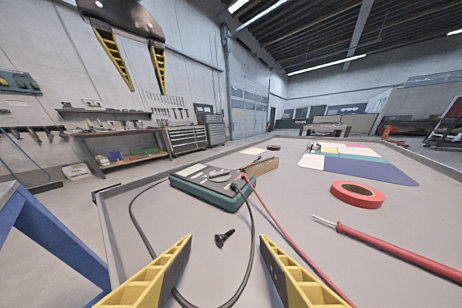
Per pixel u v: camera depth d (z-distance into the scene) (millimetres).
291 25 3861
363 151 427
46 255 709
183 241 99
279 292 68
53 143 1602
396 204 167
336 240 121
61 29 1457
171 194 210
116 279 83
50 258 692
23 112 1396
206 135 3176
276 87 6960
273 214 157
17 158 1433
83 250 343
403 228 131
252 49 4414
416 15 3525
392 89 4091
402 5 3298
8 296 540
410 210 156
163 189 227
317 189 209
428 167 280
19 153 1436
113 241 121
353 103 6789
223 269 100
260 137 5362
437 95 3906
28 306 508
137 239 129
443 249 110
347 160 343
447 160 1944
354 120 4920
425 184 213
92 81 1720
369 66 5977
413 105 4249
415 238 120
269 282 91
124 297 53
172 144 2402
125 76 182
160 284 61
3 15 1203
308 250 113
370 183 222
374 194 167
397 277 92
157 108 2435
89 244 766
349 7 3161
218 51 3284
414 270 96
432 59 4947
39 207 273
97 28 148
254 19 2746
